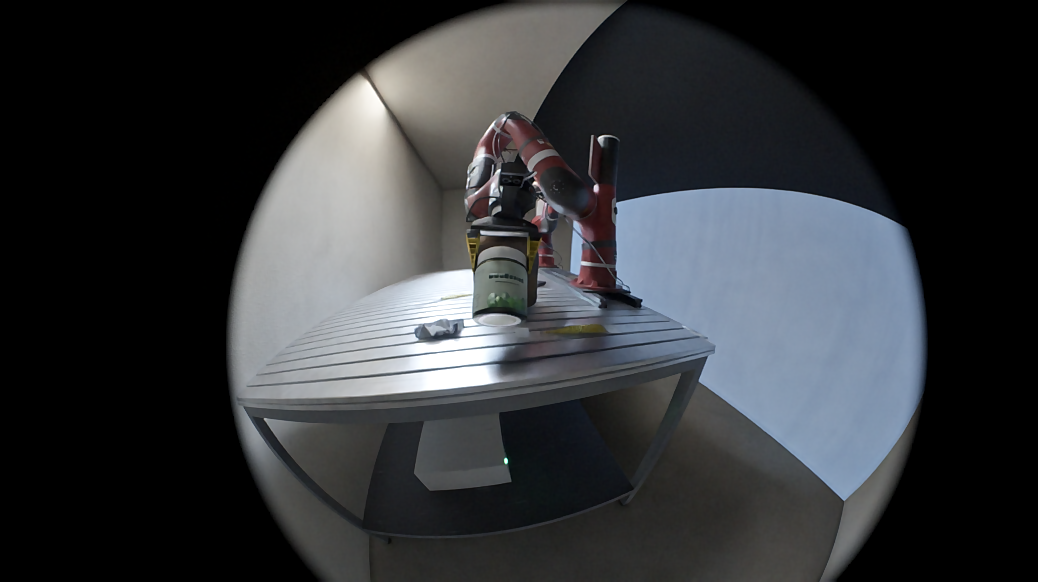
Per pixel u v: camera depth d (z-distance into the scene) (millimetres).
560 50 308
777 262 1009
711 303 1677
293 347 216
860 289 413
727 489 826
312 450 275
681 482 928
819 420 748
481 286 279
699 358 430
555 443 930
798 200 663
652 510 791
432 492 575
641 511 791
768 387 1207
